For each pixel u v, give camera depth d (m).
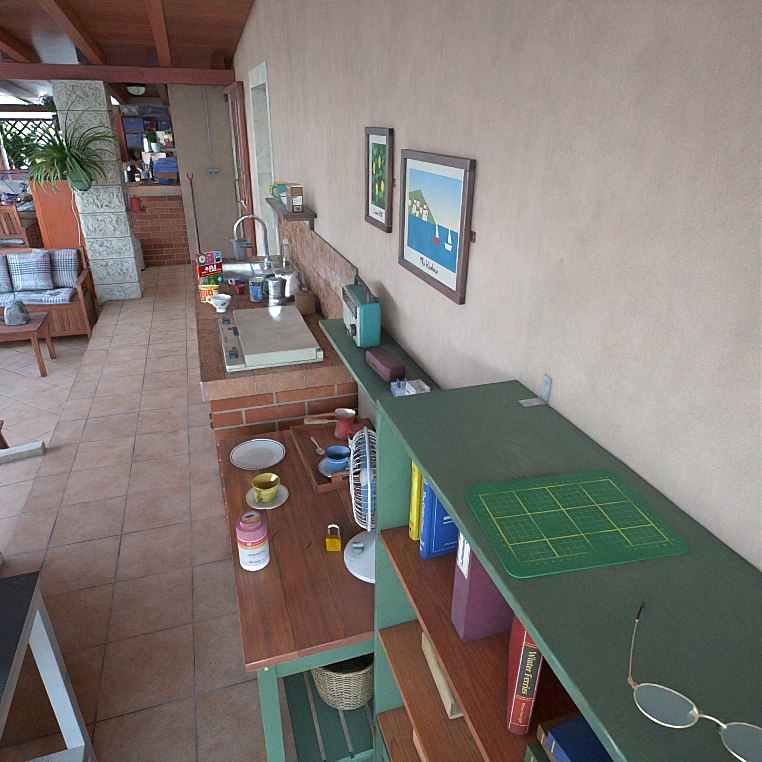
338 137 2.196
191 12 4.112
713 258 0.660
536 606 0.599
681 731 0.478
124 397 3.959
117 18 4.233
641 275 0.771
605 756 0.660
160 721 1.848
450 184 1.282
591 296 0.876
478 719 0.790
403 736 1.348
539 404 1.019
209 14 4.172
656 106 0.712
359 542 1.526
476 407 1.009
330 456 1.919
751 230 0.611
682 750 0.464
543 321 1.010
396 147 1.606
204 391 2.164
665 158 0.709
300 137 2.912
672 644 0.557
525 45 0.960
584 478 0.809
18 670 1.172
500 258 1.127
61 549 2.572
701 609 0.597
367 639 1.332
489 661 0.874
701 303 0.684
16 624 1.207
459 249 1.255
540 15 0.912
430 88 1.342
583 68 0.831
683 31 0.661
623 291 0.808
